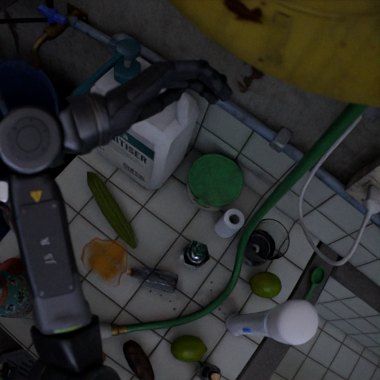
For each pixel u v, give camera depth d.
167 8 0.538
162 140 0.570
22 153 0.299
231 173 0.750
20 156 0.298
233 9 0.265
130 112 0.351
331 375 0.961
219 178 0.741
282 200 0.769
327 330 1.018
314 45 0.247
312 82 0.278
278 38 0.261
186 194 0.784
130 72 0.548
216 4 0.271
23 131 0.297
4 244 0.670
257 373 0.661
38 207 0.316
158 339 0.659
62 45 0.832
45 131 0.307
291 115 0.571
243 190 0.812
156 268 0.713
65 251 0.332
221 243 0.756
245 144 0.696
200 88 0.446
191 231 0.755
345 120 0.311
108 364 0.622
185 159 0.816
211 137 0.750
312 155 0.384
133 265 0.707
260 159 0.704
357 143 0.520
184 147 0.708
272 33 0.261
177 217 0.761
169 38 0.597
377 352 0.984
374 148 0.503
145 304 0.681
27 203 0.312
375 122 0.464
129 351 0.605
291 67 0.279
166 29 0.582
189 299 0.700
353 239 0.706
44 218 0.320
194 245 0.680
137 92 0.349
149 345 0.651
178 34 0.576
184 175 0.800
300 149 0.622
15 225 0.312
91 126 0.335
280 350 0.687
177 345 0.617
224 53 0.551
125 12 0.602
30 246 0.315
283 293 0.737
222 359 0.663
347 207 0.641
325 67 0.257
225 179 0.743
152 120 0.567
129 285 0.690
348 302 0.828
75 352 0.330
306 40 0.248
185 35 0.568
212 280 0.723
